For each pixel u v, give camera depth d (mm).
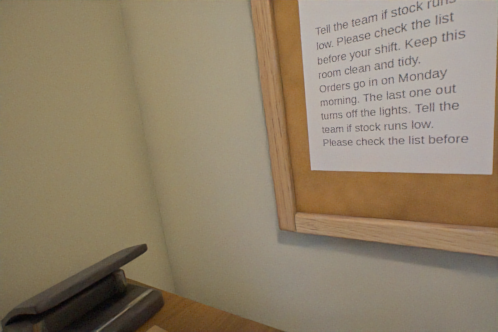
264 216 375
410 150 255
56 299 230
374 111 264
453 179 243
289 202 323
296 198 327
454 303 275
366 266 315
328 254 336
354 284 327
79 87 390
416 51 238
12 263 327
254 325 272
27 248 339
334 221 299
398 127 256
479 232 234
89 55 402
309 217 314
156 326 268
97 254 405
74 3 388
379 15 247
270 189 361
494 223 234
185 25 381
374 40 252
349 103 274
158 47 415
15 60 334
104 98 418
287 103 309
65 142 375
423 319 294
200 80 386
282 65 303
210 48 367
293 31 290
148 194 475
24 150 339
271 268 386
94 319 286
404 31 239
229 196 400
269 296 398
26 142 340
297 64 294
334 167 295
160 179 473
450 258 269
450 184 245
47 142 358
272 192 361
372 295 318
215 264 444
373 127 267
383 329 319
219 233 425
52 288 251
